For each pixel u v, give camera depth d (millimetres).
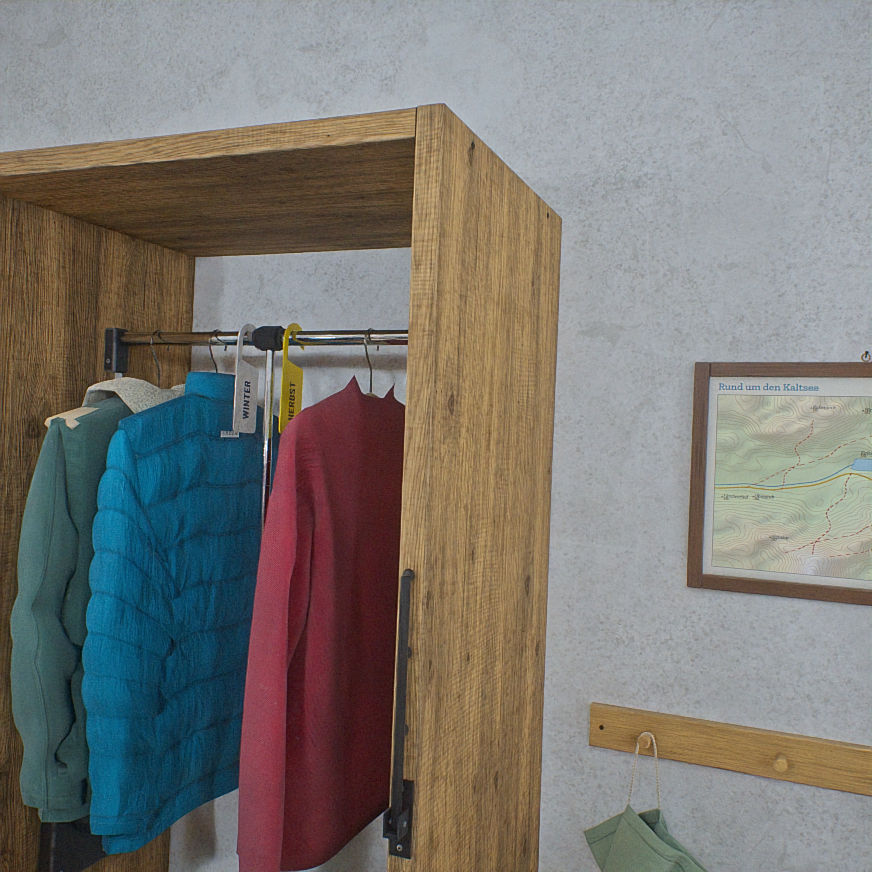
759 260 1436
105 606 1257
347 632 1294
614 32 1533
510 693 1369
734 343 1448
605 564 1522
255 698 1130
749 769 1411
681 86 1488
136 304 1698
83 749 1366
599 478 1528
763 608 1425
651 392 1497
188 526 1391
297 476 1188
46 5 2022
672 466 1482
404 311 1674
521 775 1439
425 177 1050
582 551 1537
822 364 1380
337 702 1248
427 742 1065
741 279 1446
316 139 1107
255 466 1556
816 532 1390
